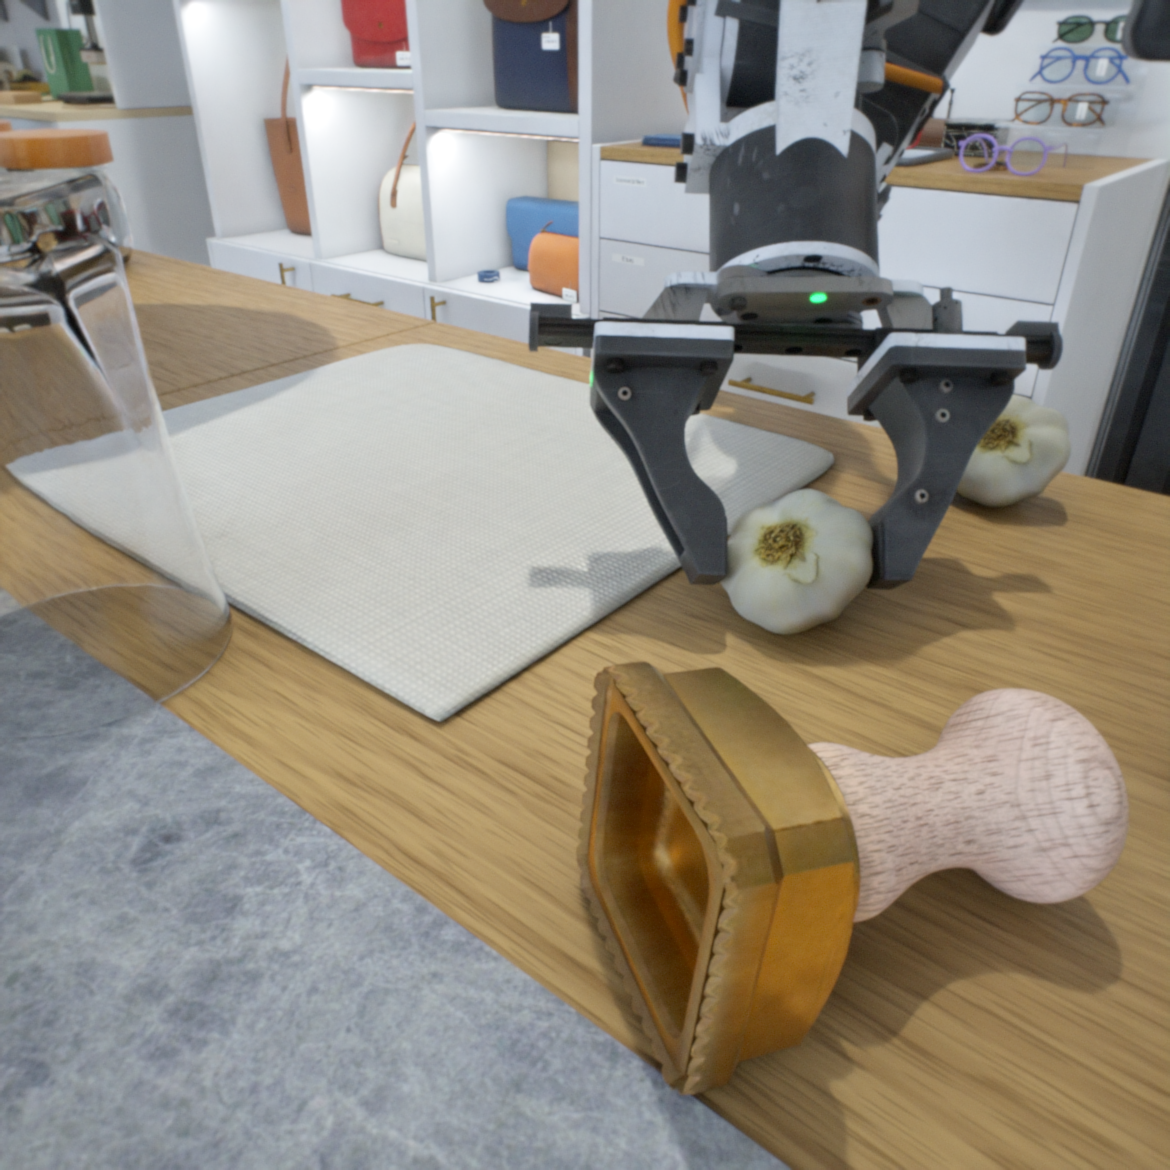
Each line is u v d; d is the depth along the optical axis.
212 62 2.505
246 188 2.688
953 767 0.194
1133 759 0.252
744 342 0.308
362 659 0.285
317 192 2.356
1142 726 0.264
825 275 0.299
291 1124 0.166
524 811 0.234
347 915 0.206
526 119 1.853
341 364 0.547
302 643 0.297
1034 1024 0.184
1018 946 0.200
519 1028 0.182
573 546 0.349
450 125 1.982
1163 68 1.521
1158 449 0.617
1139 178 1.431
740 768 0.162
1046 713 0.195
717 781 0.155
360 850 0.223
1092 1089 0.172
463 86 2.073
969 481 0.381
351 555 0.342
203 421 0.463
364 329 0.627
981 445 0.380
